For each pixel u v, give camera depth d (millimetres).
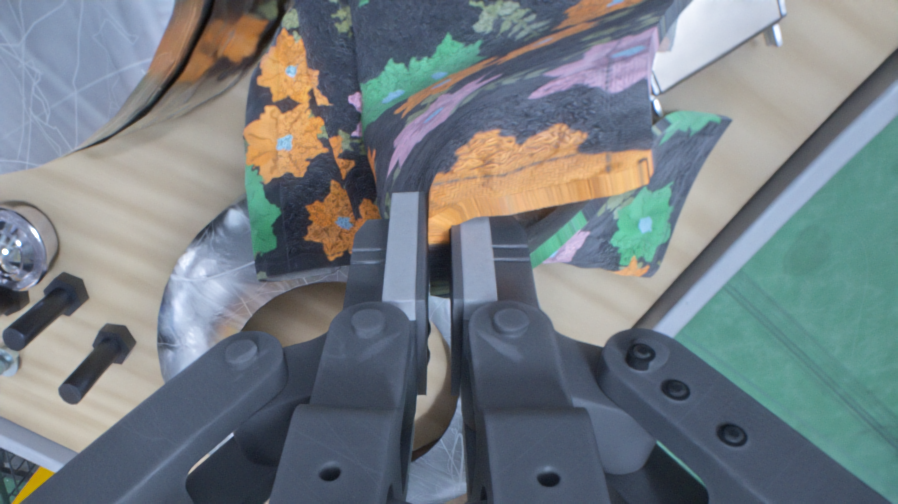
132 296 368
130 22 143
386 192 164
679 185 259
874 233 745
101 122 163
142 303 370
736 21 200
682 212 275
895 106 215
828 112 233
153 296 365
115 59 150
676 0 123
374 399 78
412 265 95
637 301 311
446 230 101
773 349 888
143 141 301
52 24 145
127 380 413
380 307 88
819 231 759
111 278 361
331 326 88
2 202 337
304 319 359
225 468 101
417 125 160
